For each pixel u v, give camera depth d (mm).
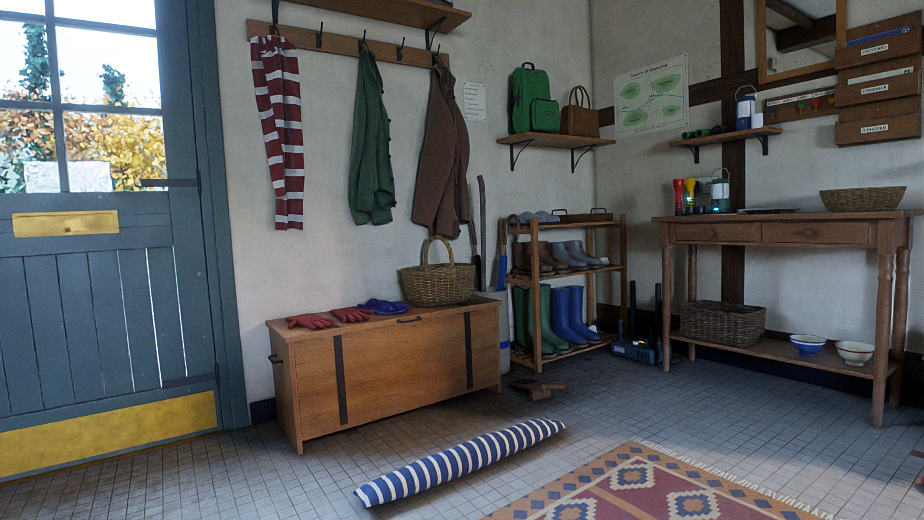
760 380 2177
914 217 1737
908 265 1714
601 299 3122
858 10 1817
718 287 2439
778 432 1662
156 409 1753
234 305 1885
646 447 1610
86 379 1631
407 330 1903
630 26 2738
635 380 2277
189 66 1756
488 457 1528
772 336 2228
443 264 2322
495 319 2159
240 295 1907
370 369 1820
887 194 1744
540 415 1933
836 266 1978
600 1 2900
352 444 1748
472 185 2533
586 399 2075
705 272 2493
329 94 2069
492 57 2563
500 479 1469
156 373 1757
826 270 2012
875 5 1768
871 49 1755
